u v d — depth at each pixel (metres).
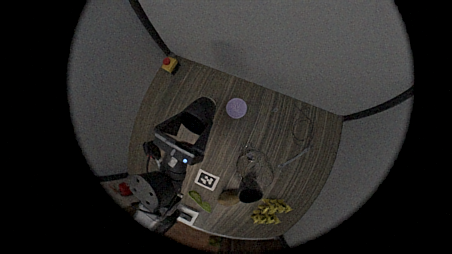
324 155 0.290
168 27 0.281
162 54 0.447
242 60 0.320
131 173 0.163
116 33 0.140
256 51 0.258
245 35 0.222
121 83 0.230
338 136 0.321
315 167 0.270
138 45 0.276
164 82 0.426
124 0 0.099
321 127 0.352
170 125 0.184
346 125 0.314
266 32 0.192
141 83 0.355
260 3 0.139
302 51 0.192
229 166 0.296
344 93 0.222
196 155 0.153
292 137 0.343
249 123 0.369
